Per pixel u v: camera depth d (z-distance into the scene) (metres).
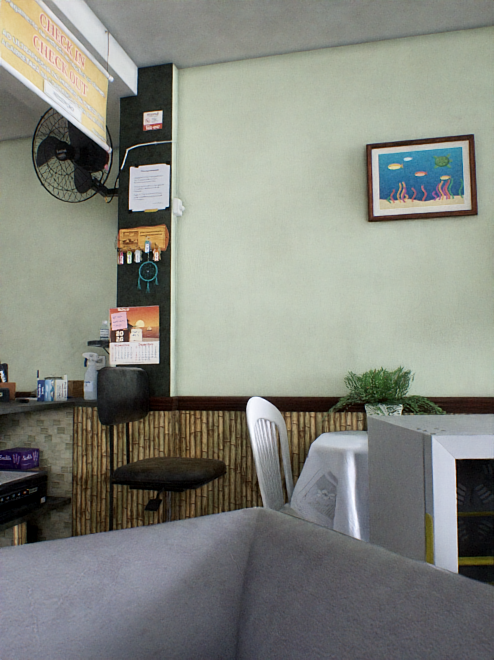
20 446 2.566
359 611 0.631
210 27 2.281
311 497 1.815
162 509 2.388
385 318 2.286
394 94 2.346
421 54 2.331
